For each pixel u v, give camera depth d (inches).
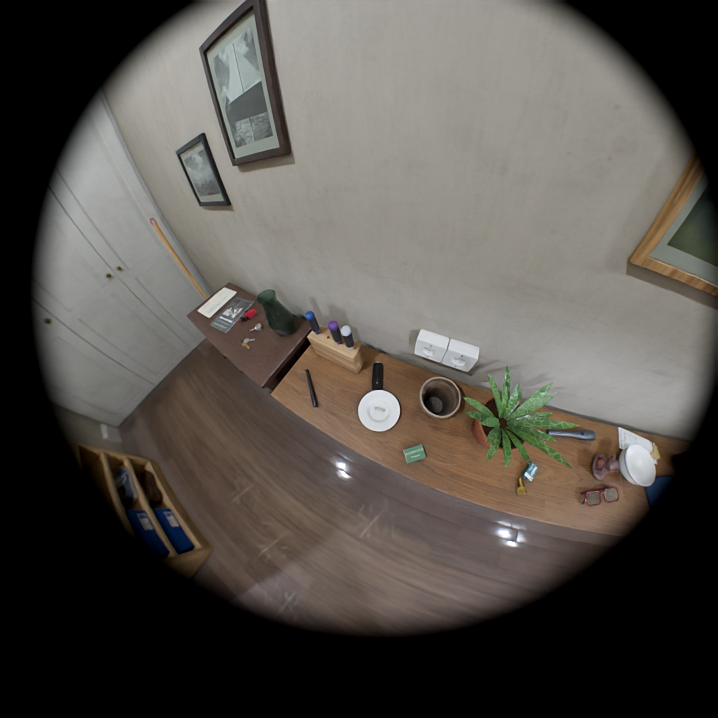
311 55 7.71
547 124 6.13
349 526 27.58
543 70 4.76
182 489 27.98
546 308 12.17
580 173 6.64
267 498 30.52
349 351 21.94
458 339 18.86
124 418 36.72
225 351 26.74
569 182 7.17
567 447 14.76
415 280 16.46
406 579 19.64
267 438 41.03
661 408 10.59
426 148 9.53
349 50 7.07
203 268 50.73
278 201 17.40
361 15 5.59
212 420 42.75
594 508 9.55
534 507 11.40
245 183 17.69
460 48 5.53
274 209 18.43
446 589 17.53
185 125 15.24
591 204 7.14
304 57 7.88
